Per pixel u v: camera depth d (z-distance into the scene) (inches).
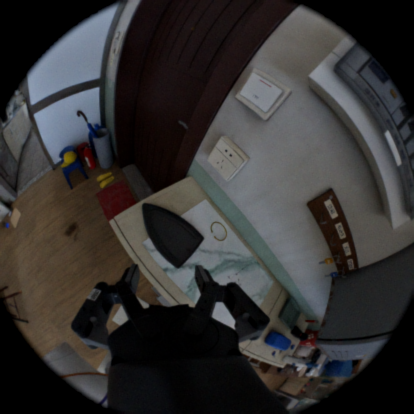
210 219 16.11
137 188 51.67
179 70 15.24
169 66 15.45
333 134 4.93
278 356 9.21
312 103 4.78
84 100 23.39
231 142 10.77
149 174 48.16
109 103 28.76
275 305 14.10
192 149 14.69
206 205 16.79
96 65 13.40
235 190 14.18
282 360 8.55
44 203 25.46
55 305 13.25
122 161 48.98
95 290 2.42
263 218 13.35
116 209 43.62
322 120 5.01
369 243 4.80
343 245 6.99
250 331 2.27
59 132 23.40
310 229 9.73
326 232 8.15
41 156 27.02
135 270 4.40
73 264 26.50
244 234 16.78
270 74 5.25
